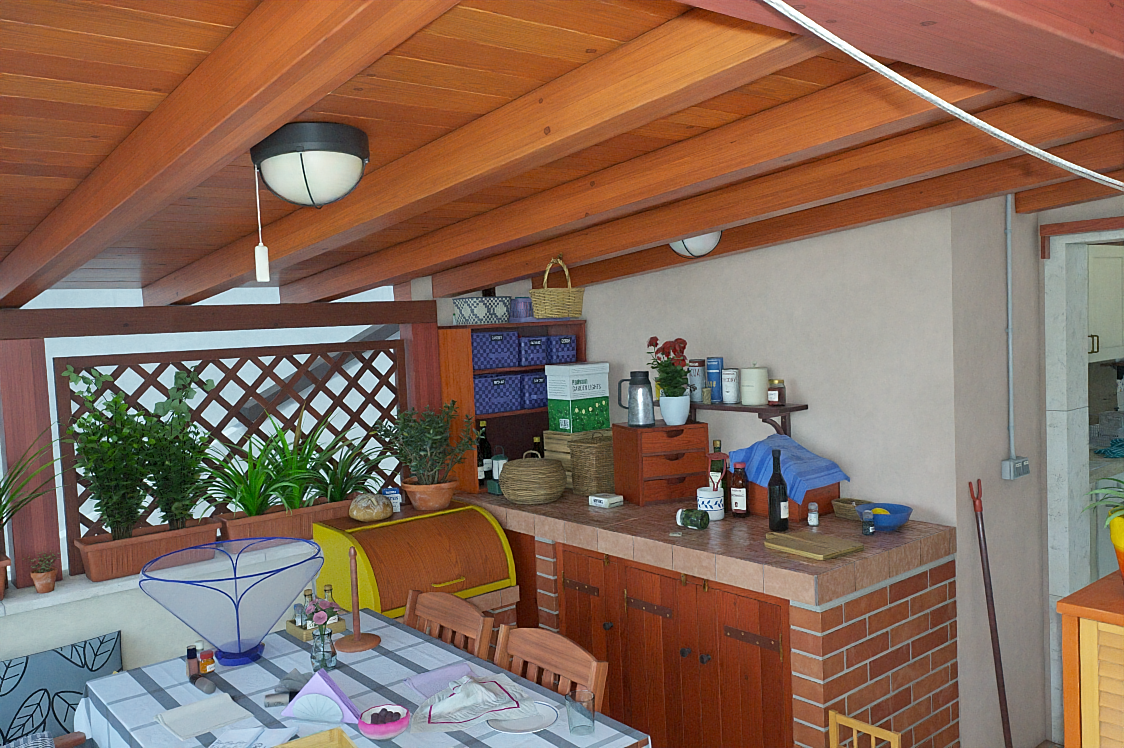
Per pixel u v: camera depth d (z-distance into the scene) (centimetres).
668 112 169.9
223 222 285.2
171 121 168.9
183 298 364.1
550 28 155.2
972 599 342.6
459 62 167.1
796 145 212.4
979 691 347.1
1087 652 170.0
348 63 129.6
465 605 307.3
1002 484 356.4
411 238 346.6
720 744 320.9
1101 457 533.6
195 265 350.0
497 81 179.4
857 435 362.6
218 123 151.3
